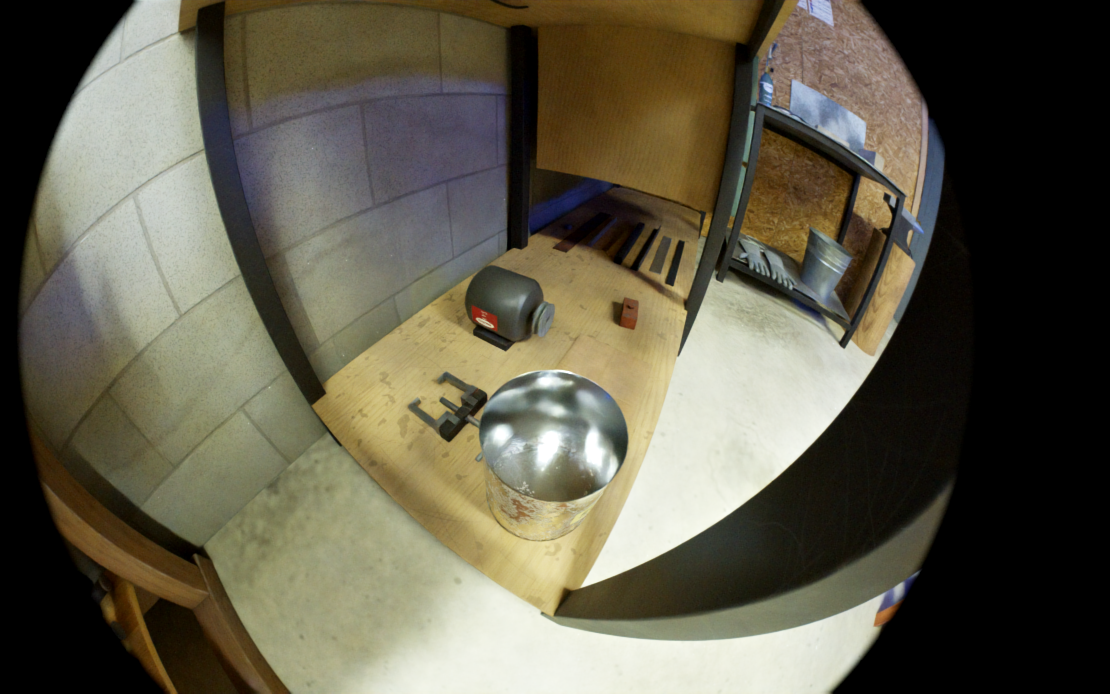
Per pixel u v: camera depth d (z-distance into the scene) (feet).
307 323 1.628
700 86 1.372
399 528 1.529
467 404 1.563
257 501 1.492
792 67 1.932
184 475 0.992
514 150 2.505
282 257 1.346
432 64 1.534
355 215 1.648
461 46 1.614
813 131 1.652
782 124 2.404
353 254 1.748
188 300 0.928
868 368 2.074
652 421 1.523
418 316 2.270
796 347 2.566
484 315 1.870
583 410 1.191
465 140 2.116
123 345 0.610
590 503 0.864
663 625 0.237
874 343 2.146
